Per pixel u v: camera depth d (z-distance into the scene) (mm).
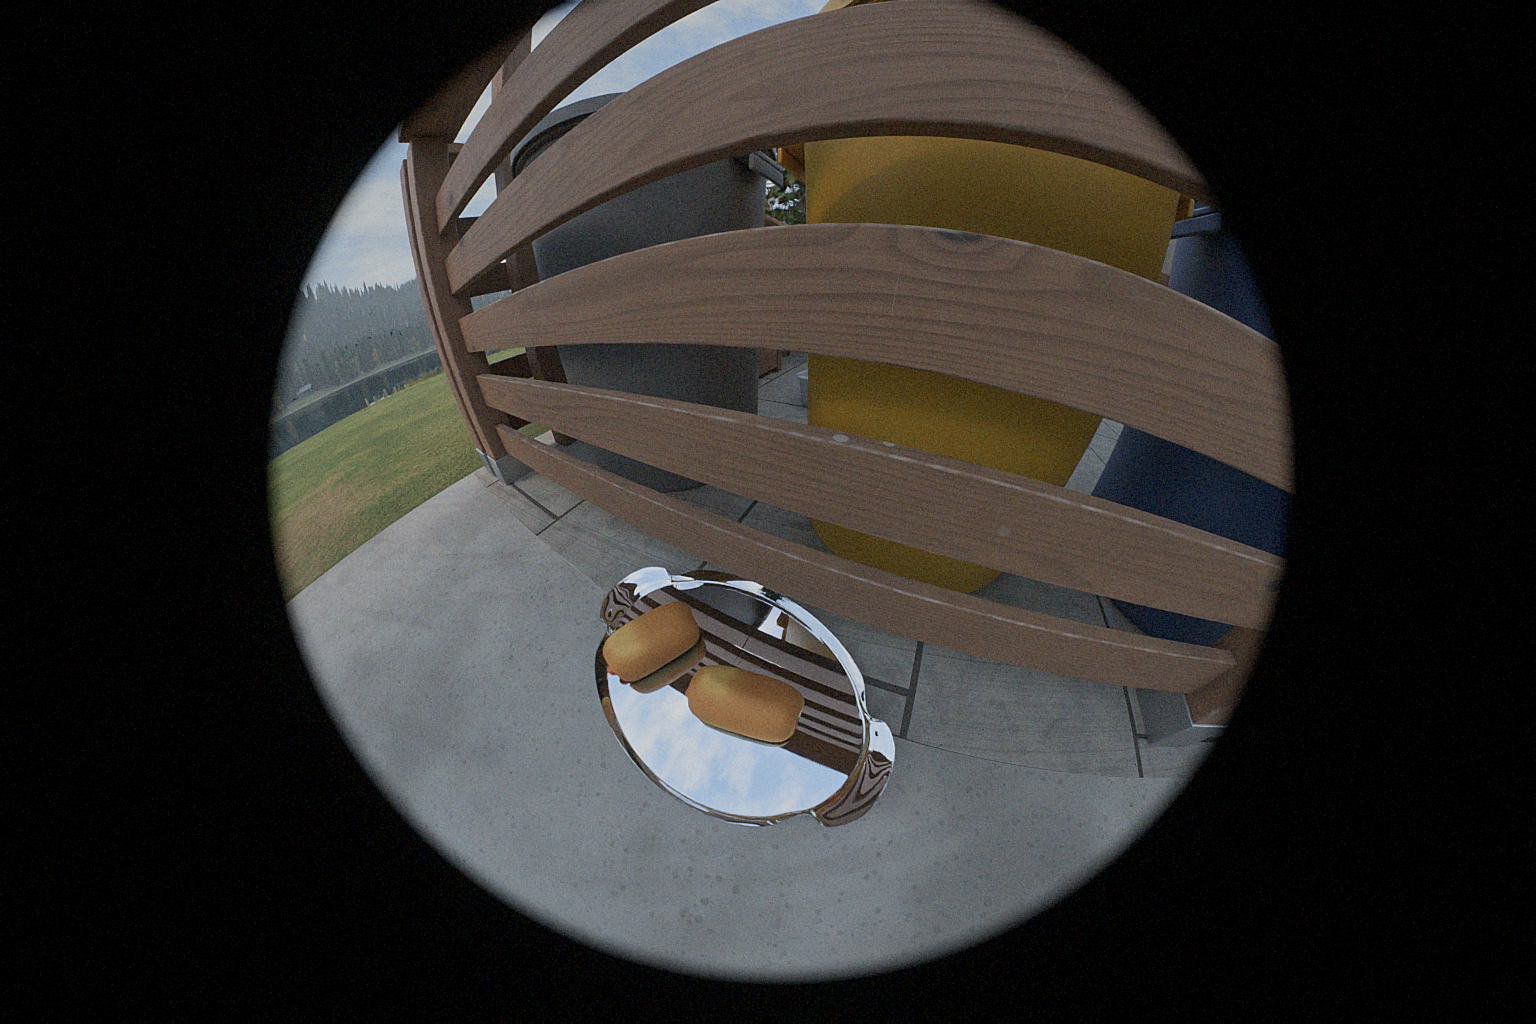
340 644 225
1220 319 66
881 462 225
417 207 288
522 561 507
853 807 217
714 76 114
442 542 513
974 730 283
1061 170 127
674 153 156
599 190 193
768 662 389
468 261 345
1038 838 149
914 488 224
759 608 467
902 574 457
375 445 1007
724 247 187
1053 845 135
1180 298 78
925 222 212
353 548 420
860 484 244
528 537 566
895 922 112
